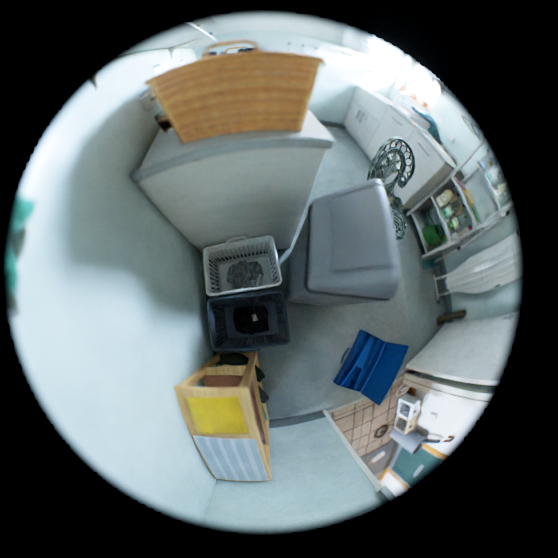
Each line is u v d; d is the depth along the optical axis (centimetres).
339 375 97.4
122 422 16.2
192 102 22.7
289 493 21.7
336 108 134.4
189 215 64.5
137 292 39.8
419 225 119.8
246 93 23.3
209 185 50.4
